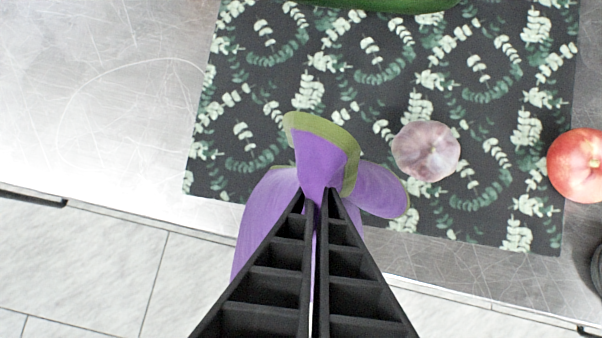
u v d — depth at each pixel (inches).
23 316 50.43
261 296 4.22
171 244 51.94
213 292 51.21
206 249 51.93
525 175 17.66
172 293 51.11
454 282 17.04
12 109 17.75
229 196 17.32
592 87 18.33
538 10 18.74
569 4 18.81
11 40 18.18
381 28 18.49
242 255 12.38
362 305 4.22
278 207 7.37
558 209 17.48
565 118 18.05
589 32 18.69
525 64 18.37
